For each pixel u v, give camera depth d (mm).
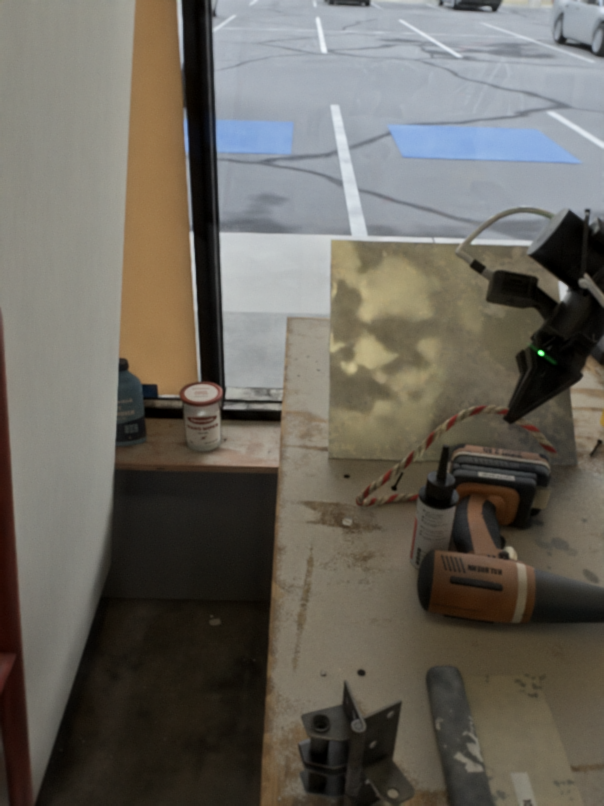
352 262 1050
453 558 723
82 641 1405
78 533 1220
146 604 1864
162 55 1377
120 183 1147
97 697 1624
